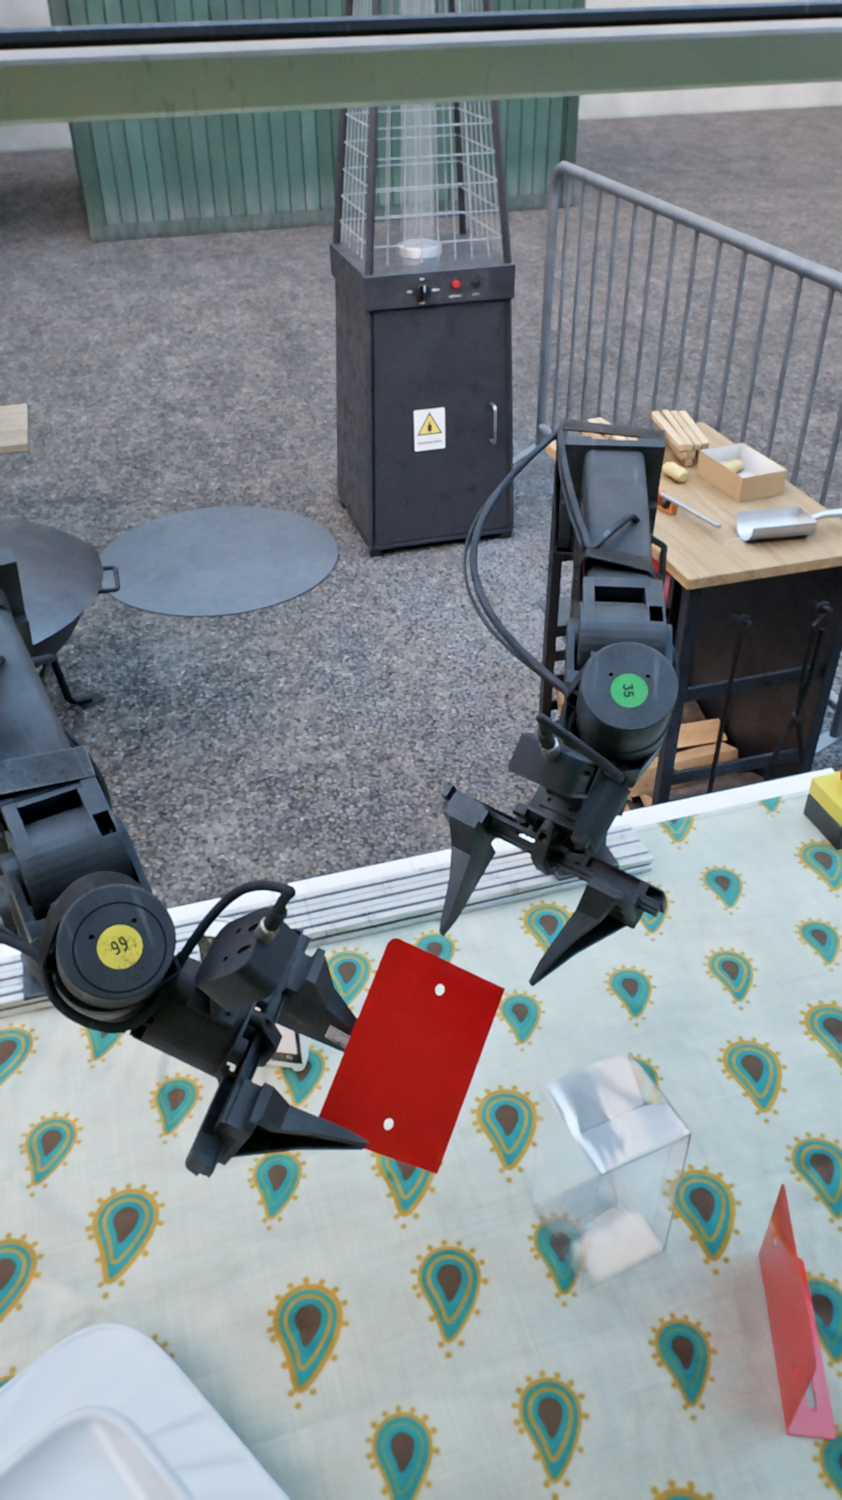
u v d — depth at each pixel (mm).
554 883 1155
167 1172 906
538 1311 811
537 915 1137
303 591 3545
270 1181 898
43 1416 737
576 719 761
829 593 2078
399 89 338
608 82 354
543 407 4158
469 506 3734
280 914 581
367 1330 801
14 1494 706
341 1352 789
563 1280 829
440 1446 739
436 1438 743
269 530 3912
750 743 2457
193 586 3582
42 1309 817
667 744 2098
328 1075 981
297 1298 821
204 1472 710
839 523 2027
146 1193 891
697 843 1224
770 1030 1015
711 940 1106
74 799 682
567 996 1050
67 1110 956
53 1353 766
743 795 1295
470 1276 833
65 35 666
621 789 751
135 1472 715
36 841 648
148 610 3459
